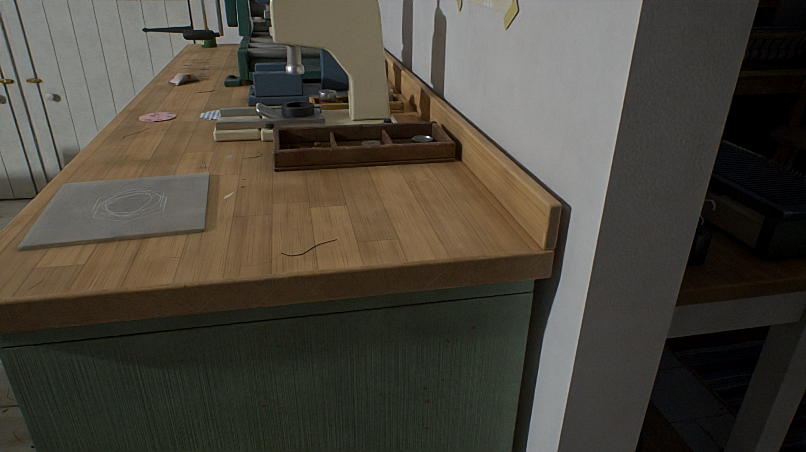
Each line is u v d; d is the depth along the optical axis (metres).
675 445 1.245
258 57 1.216
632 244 0.502
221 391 0.557
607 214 0.482
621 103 0.440
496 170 0.653
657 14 0.412
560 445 0.603
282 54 1.222
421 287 0.535
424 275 0.530
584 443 0.610
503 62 0.671
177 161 0.764
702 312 0.843
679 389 1.611
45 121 2.623
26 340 0.489
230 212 0.616
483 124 0.757
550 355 0.605
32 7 2.415
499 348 0.610
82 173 0.717
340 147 0.740
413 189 0.686
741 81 2.600
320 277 0.507
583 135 0.501
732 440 1.062
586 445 0.612
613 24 0.443
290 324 0.540
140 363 0.524
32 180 2.728
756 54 2.572
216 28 2.617
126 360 0.519
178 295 0.485
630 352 0.563
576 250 0.530
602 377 0.570
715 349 1.773
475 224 0.599
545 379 0.622
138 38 2.553
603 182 0.475
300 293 0.510
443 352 0.596
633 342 0.557
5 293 0.463
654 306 0.542
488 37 0.714
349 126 0.832
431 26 0.981
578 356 0.550
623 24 0.430
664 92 0.442
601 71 0.465
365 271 0.514
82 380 0.519
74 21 2.471
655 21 0.414
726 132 3.479
